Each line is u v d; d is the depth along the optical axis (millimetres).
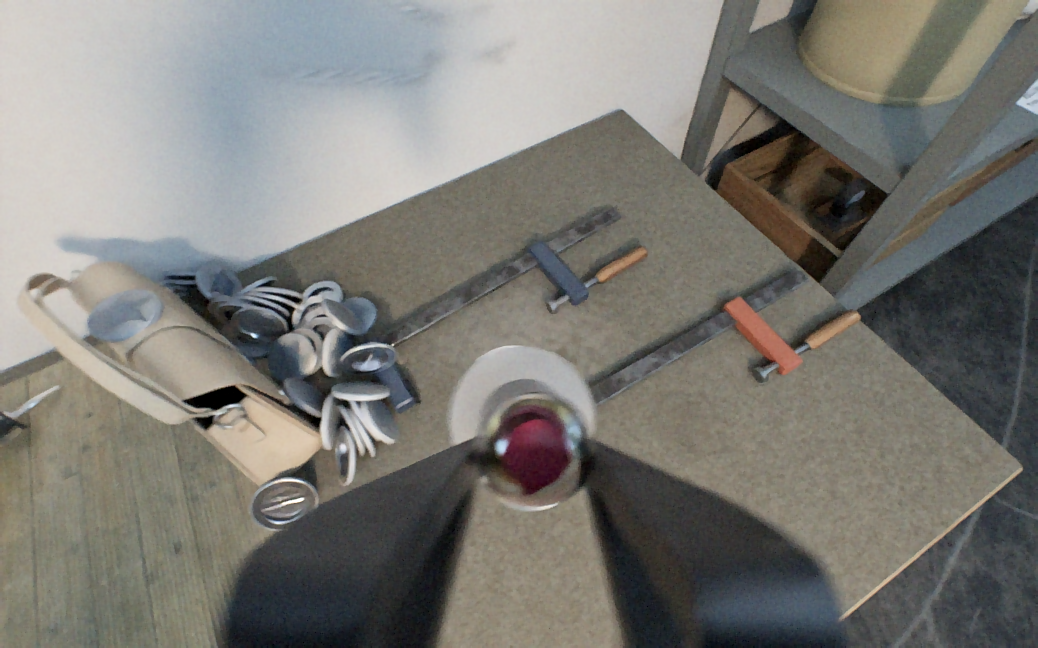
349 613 64
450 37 564
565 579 443
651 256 628
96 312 426
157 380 402
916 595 871
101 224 520
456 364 558
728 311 566
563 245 627
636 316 583
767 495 473
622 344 564
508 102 673
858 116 693
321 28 490
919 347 1120
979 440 493
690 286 602
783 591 65
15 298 530
